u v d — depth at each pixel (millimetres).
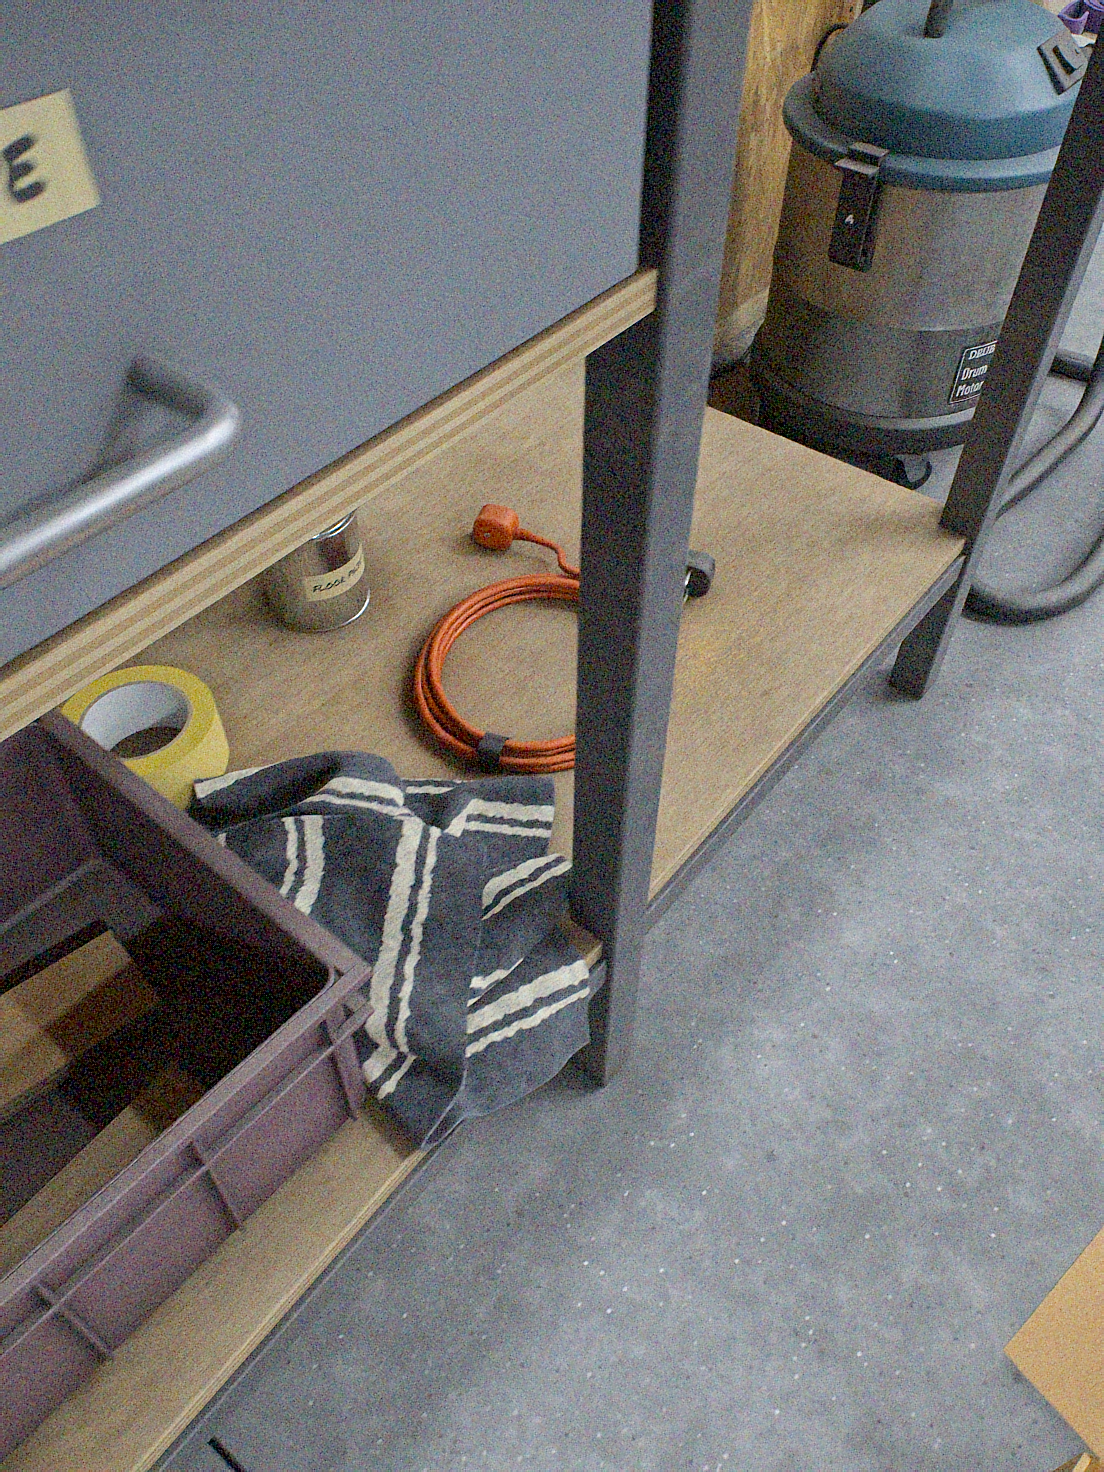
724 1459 776
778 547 1075
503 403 393
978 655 1294
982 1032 985
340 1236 659
